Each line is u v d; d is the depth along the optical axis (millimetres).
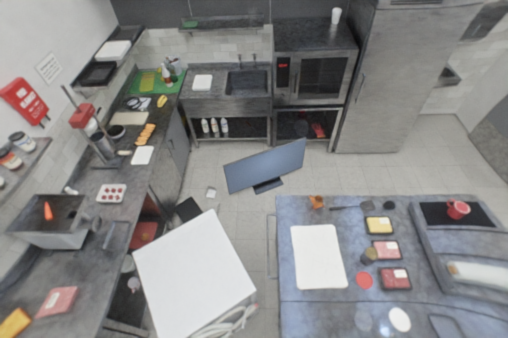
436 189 2945
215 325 1550
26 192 1744
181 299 1587
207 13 2806
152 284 1652
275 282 2406
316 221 1850
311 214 1886
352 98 2664
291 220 1863
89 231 1888
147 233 2496
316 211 1900
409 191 2951
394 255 1635
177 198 3053
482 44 2969
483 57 3086
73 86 2186
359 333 1405
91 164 2314
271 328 2166
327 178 3125
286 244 1754
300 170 3222
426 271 1590
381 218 1804
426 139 3448
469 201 1792
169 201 2673
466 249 1574
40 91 1865
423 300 1492
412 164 3195
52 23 1981
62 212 1636
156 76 3193
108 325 1626
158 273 1696
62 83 2078
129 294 2189
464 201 1793
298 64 2450
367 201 1924
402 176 3089
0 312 1613
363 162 3256
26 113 1708
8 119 1639
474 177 3021
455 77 2920
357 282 1569
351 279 1588
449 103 3612
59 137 2040
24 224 1596
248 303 1756
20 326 1532
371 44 2229
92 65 2379
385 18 2060
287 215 1890
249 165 2723
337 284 1554
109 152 2249
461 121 3625
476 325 1440
